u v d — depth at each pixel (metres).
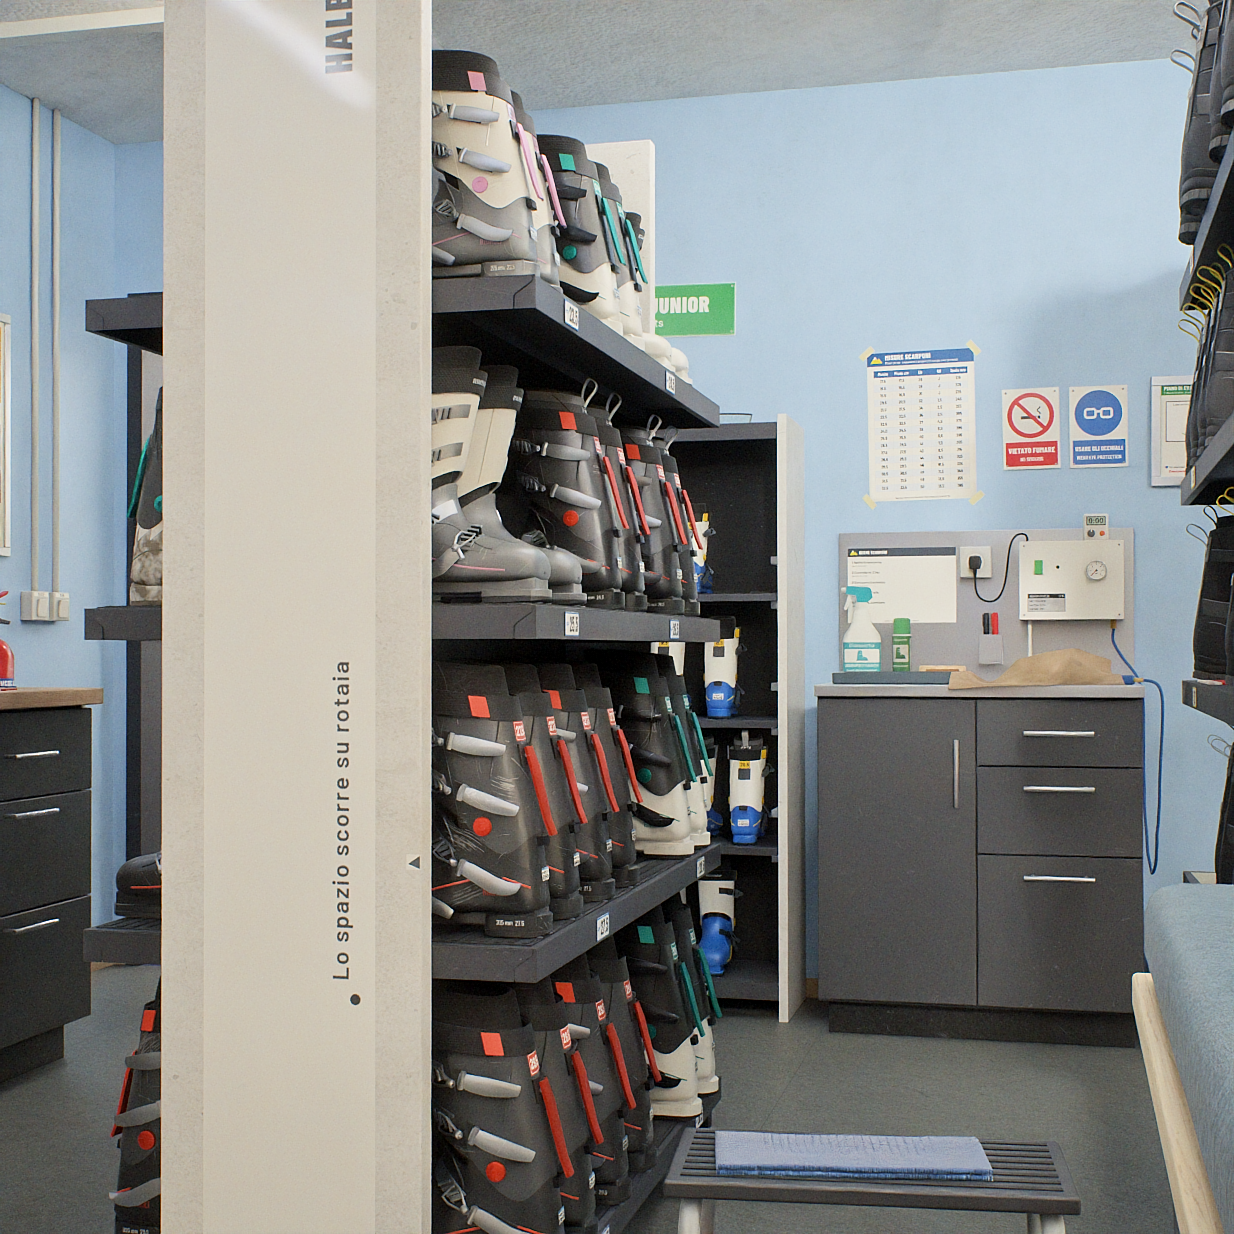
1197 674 3.174
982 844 4.344
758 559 4.993
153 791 5.543
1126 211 4.764
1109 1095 3.857
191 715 2.381
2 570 4.932
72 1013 4.143
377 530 2.317
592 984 2.735
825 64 4.787
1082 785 4.286
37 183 5.061
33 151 5.061
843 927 4.426
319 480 2.338
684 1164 1.761
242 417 2.368
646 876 3.000
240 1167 2.352
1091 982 4.274
